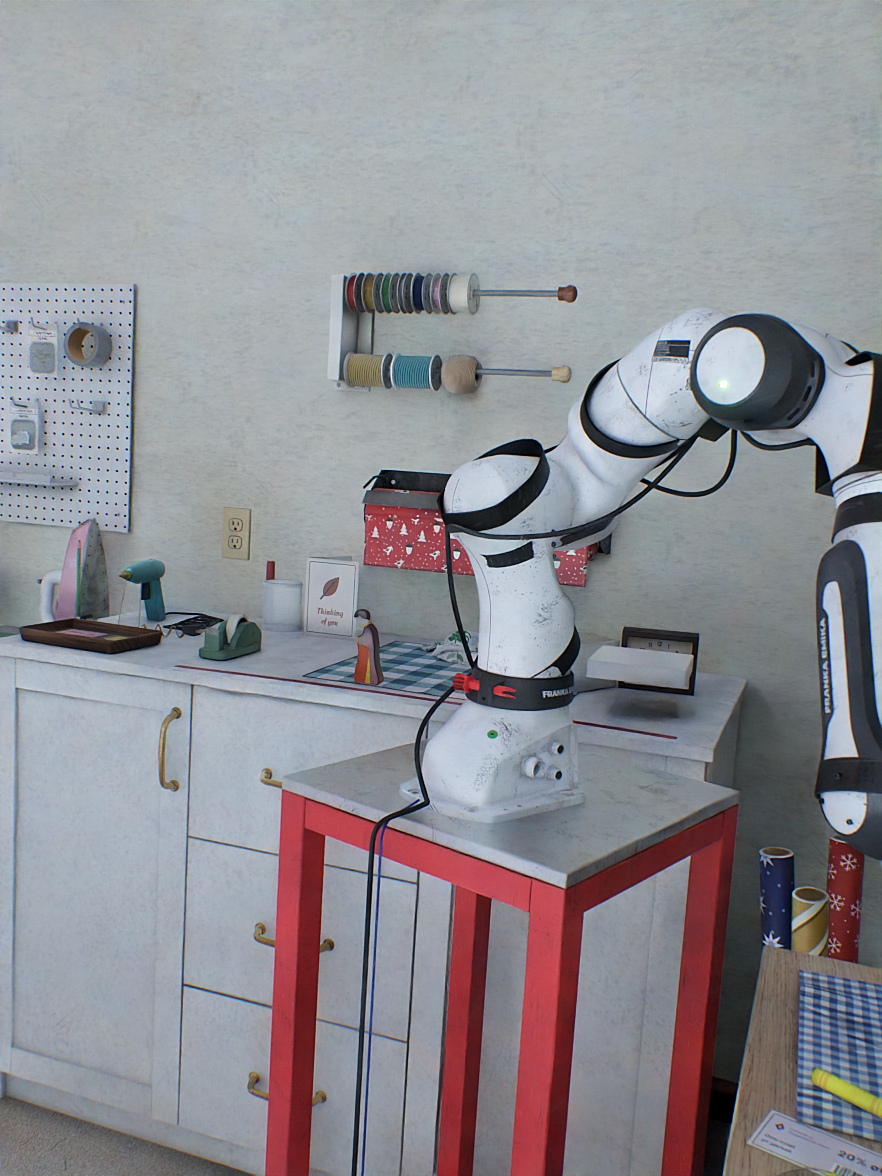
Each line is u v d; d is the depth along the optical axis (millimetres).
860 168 1938
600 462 1150
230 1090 1901
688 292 2061
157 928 1921
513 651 1234
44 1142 1992
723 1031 2176
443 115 2191
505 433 2211
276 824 1816
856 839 869
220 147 2370
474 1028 1595
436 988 1743
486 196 2177
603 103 2081
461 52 2166
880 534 907
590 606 2185
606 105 2079
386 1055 1786
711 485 2081
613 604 2169
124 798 1928
